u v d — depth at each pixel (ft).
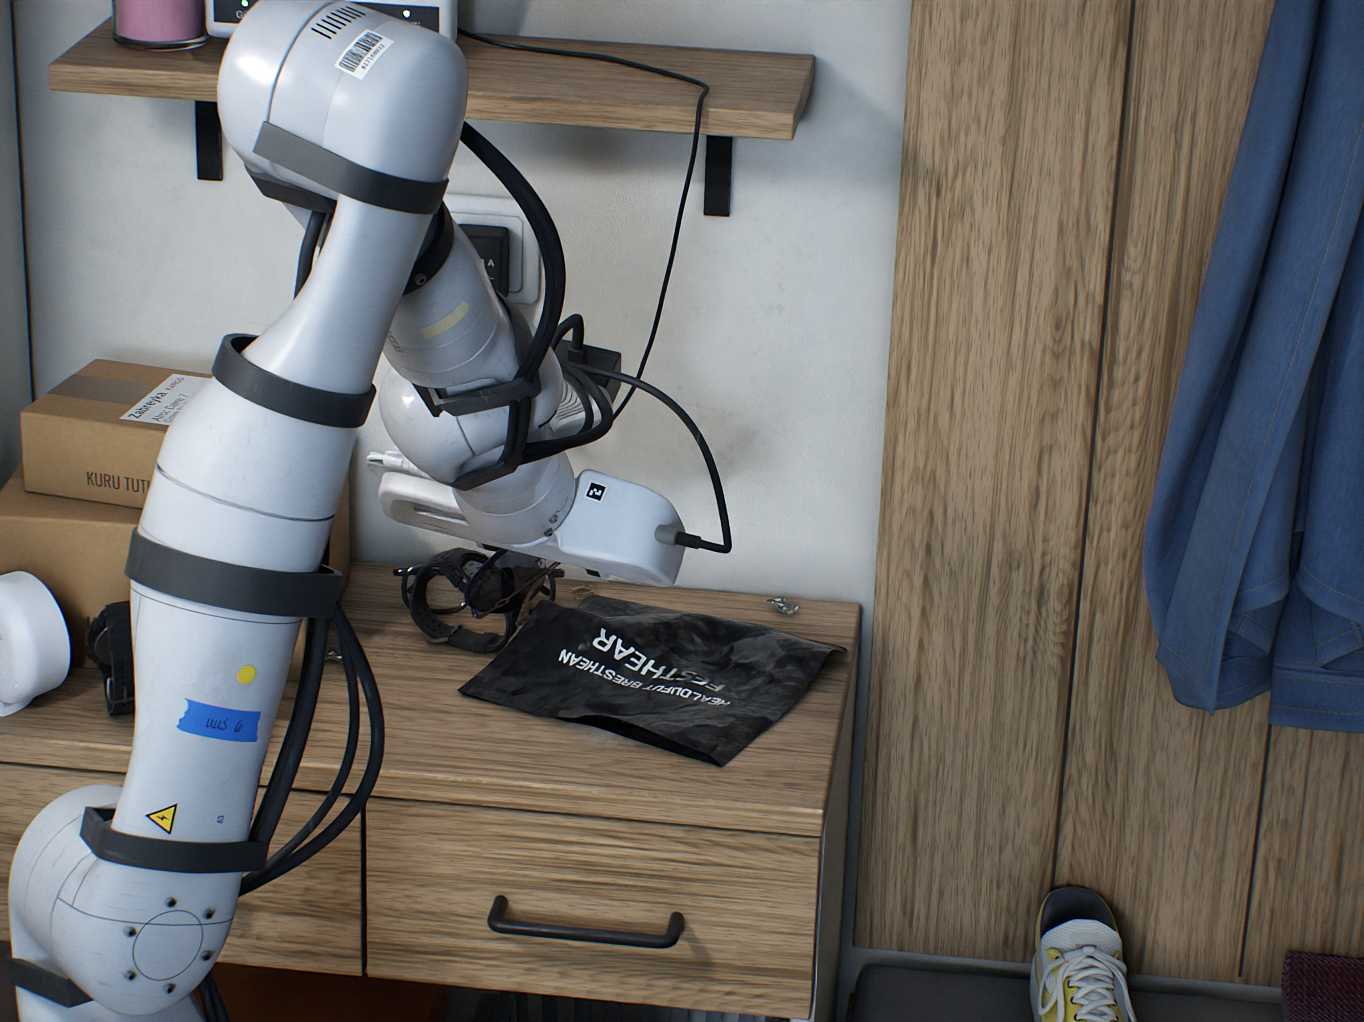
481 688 7.408
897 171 7.554
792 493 7.924
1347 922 8.125
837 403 7.811
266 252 7.855
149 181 7.821
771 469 7.905
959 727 8.052
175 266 7.903
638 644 7.569
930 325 7.632
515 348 5.529
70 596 7.392
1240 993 8.321
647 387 6.278
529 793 7.004
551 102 7.021
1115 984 7.784
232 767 4.924
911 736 8.080
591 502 6.295
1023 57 7.340
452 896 7.168
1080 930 7.871
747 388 7.827
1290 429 7.039
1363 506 7.080
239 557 4.800
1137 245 7.483
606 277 7.761
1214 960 8.221
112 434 7.328
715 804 6.953
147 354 8.009
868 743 8.105
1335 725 7.522
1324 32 6.802
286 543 4.827
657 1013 8.499
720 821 6.968
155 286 7.931
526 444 5.820
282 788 5.013
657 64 7.324
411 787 7.039
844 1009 8.503
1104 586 7.843
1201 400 7.176
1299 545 7.451
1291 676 7.600
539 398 5.635
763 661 7.534
